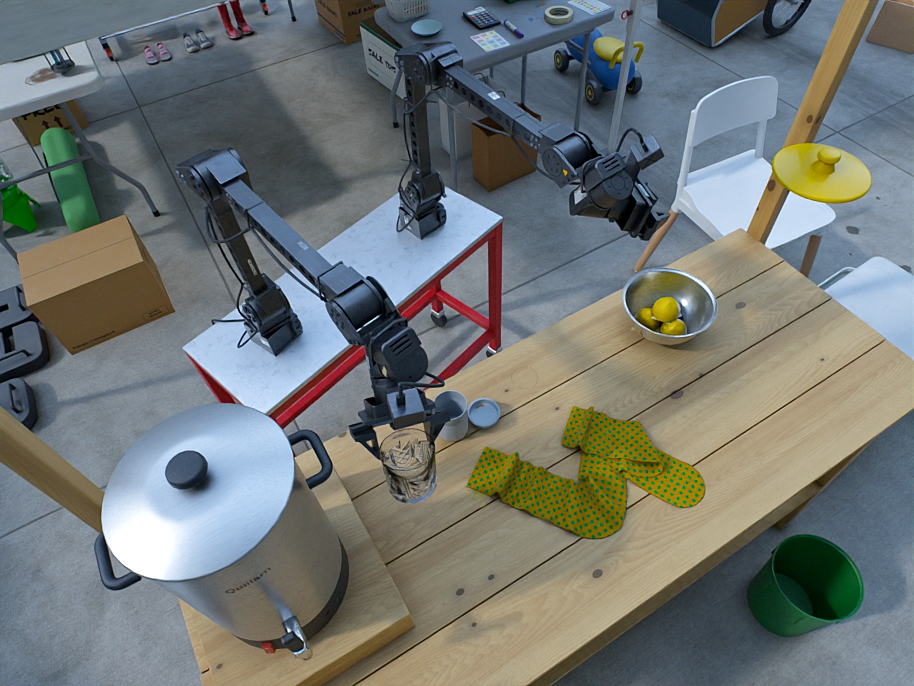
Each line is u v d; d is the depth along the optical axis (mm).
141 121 3431
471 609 1046
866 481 1965
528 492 1154
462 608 1043
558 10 2462
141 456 718
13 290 2578
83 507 914
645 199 1056
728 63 3549
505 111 1130
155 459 707
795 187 1091
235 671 920
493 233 1771
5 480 2094
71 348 2395
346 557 992
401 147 3173
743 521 1114
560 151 1041
